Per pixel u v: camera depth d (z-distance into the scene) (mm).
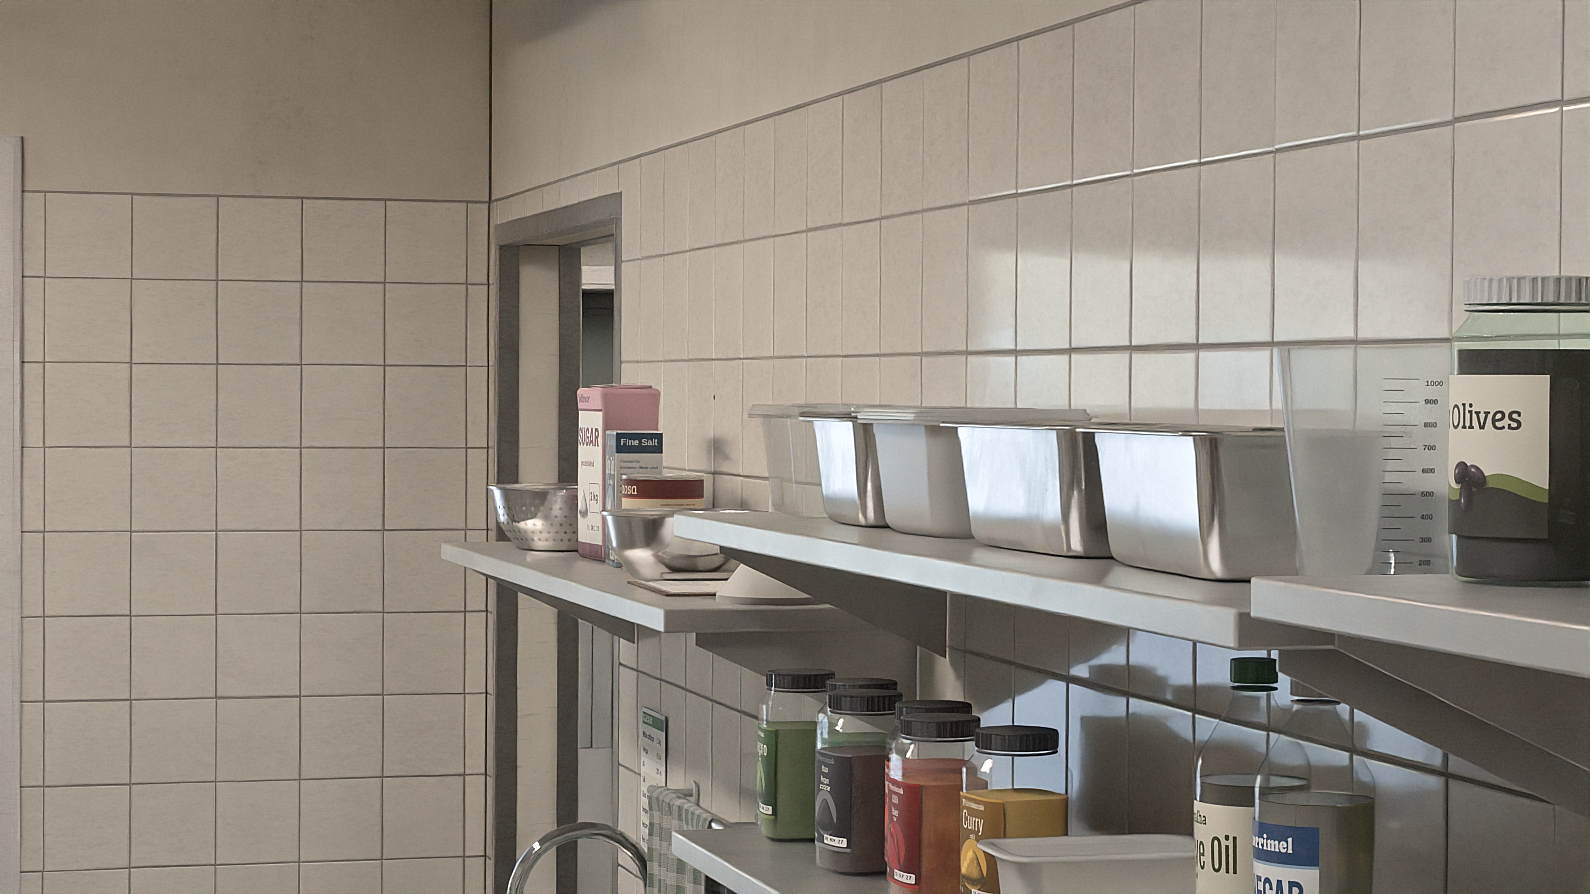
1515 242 2122
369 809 5835
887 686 3057
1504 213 2136
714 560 3693
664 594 3466
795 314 3843
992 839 2465
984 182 3168
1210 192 2618
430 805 5865
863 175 3570
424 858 5866
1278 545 2102
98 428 5694
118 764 5713
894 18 3474
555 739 5826
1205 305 2628
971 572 2320
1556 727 1858
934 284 3322
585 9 5062
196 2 5731
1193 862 2411
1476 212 2174
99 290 5690
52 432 5673
